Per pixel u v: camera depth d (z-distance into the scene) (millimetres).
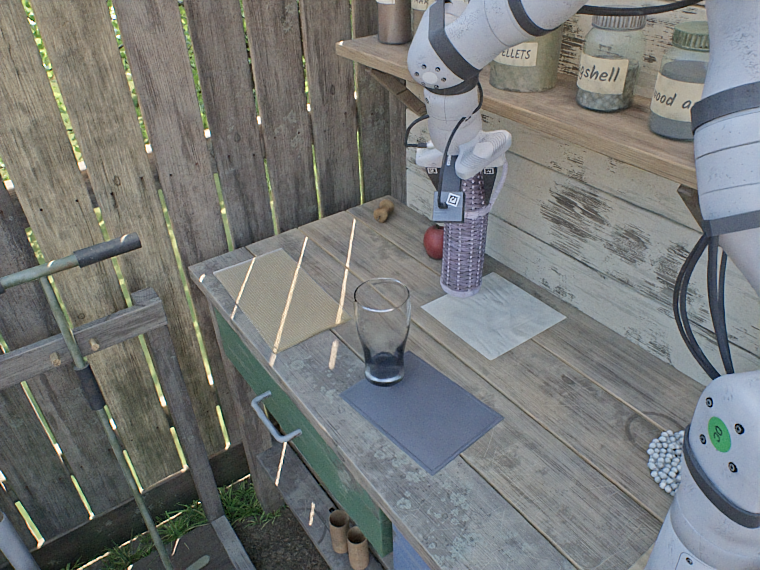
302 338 1054
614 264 1001
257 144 1328
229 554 1547
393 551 839
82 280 1236
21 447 1332
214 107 1232
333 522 1320
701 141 492
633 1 813
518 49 844
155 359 1280
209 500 1579
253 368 1118
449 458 839
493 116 1107
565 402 919
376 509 833
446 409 913
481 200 1028
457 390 945
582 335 1044
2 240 1113
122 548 1628
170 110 1185
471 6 643
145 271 1311
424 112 1236
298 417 988
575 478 808
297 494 1453
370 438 874
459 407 916
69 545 1534
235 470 1770
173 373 1322
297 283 1194
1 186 1071
